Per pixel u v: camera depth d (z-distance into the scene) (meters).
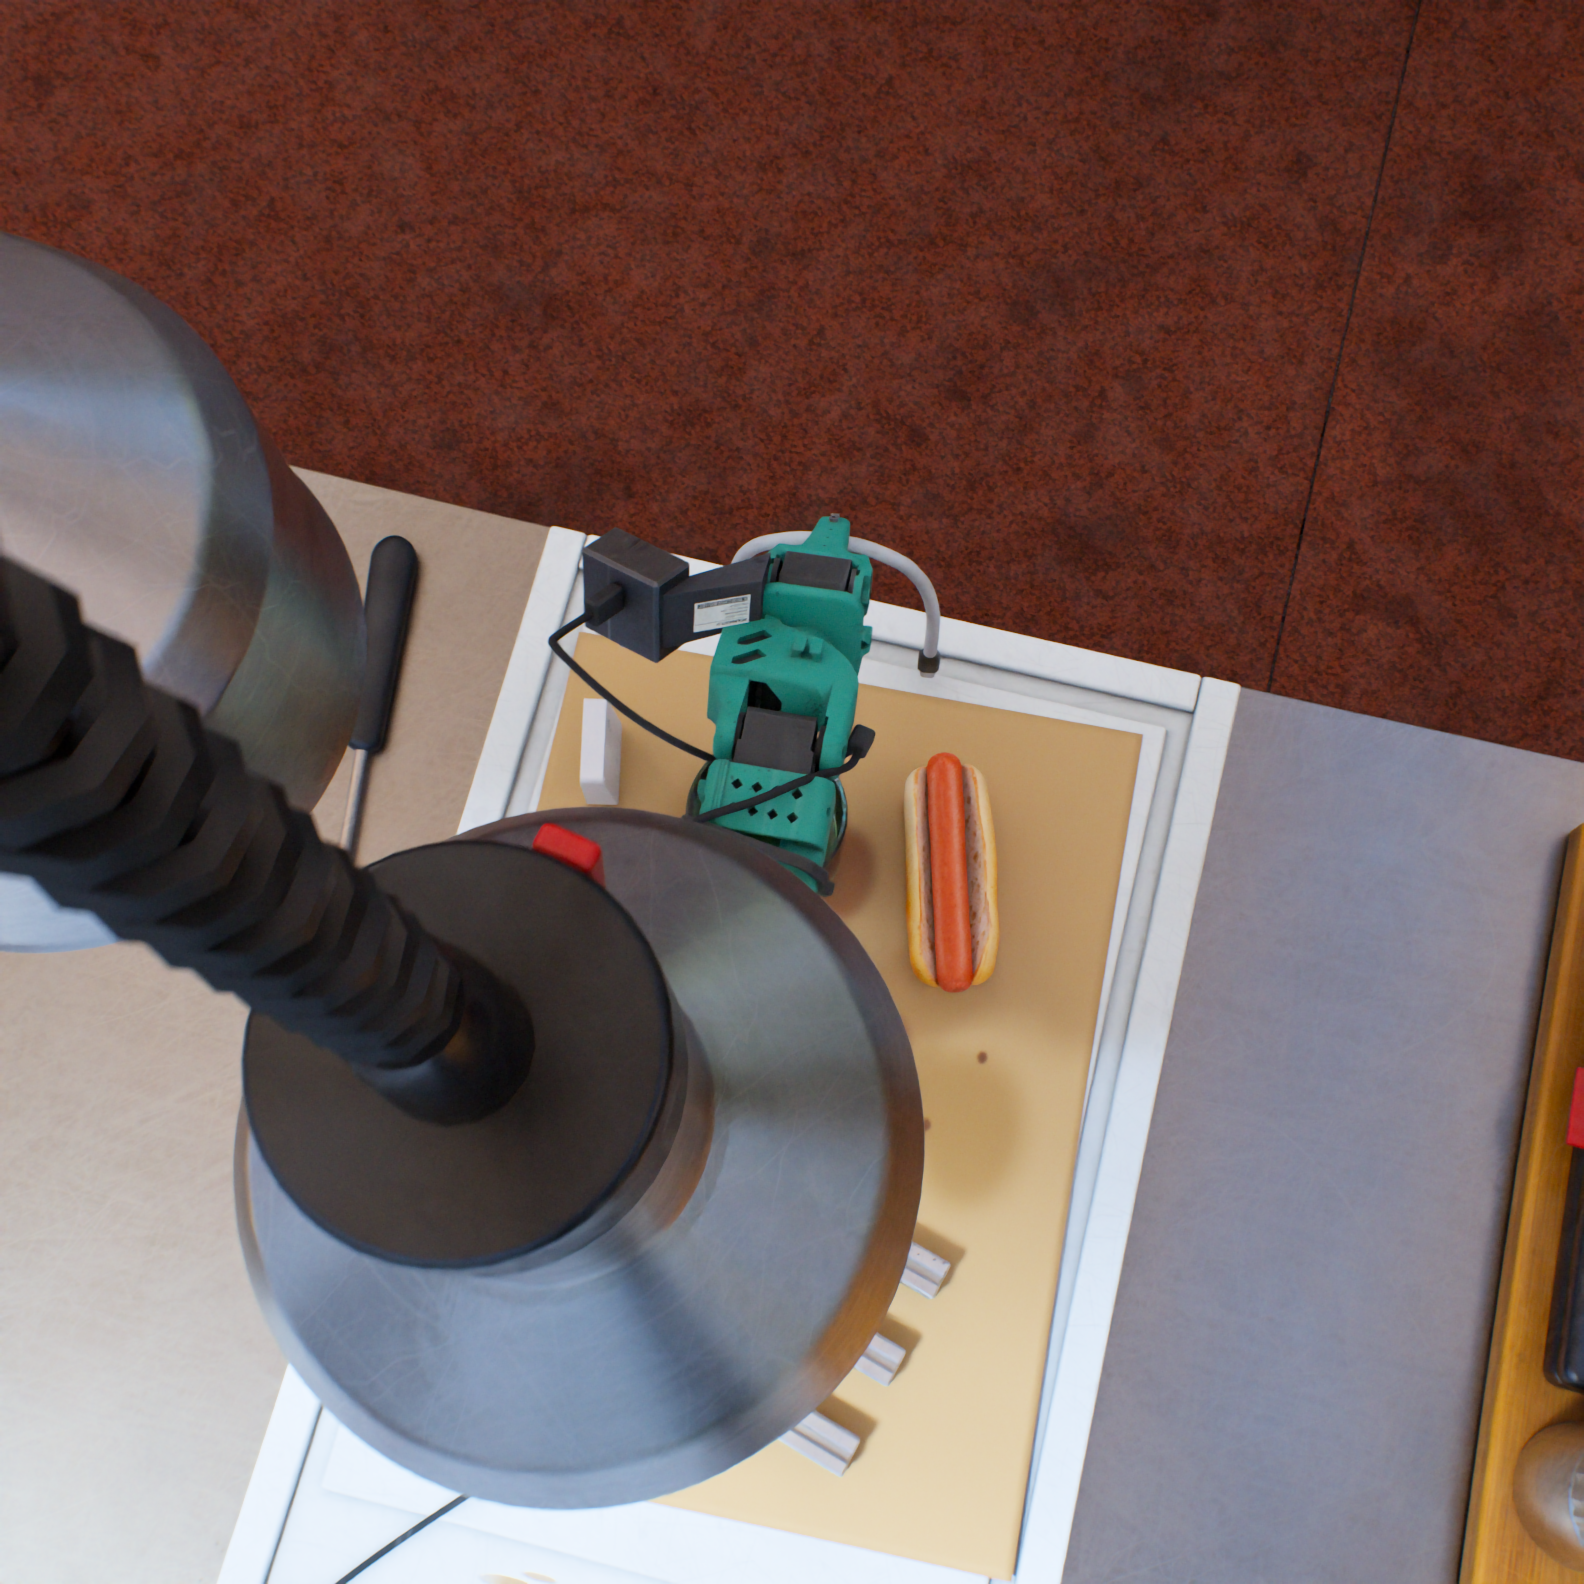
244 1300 1.041
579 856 0.372
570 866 0.366
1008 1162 1.022
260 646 0.539
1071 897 1.057
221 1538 1.011
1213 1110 1.057
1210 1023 1.069
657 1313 0.461
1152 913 1.056
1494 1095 1.056
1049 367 2.132
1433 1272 1.034
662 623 0.825
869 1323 0.507
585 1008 0.356
